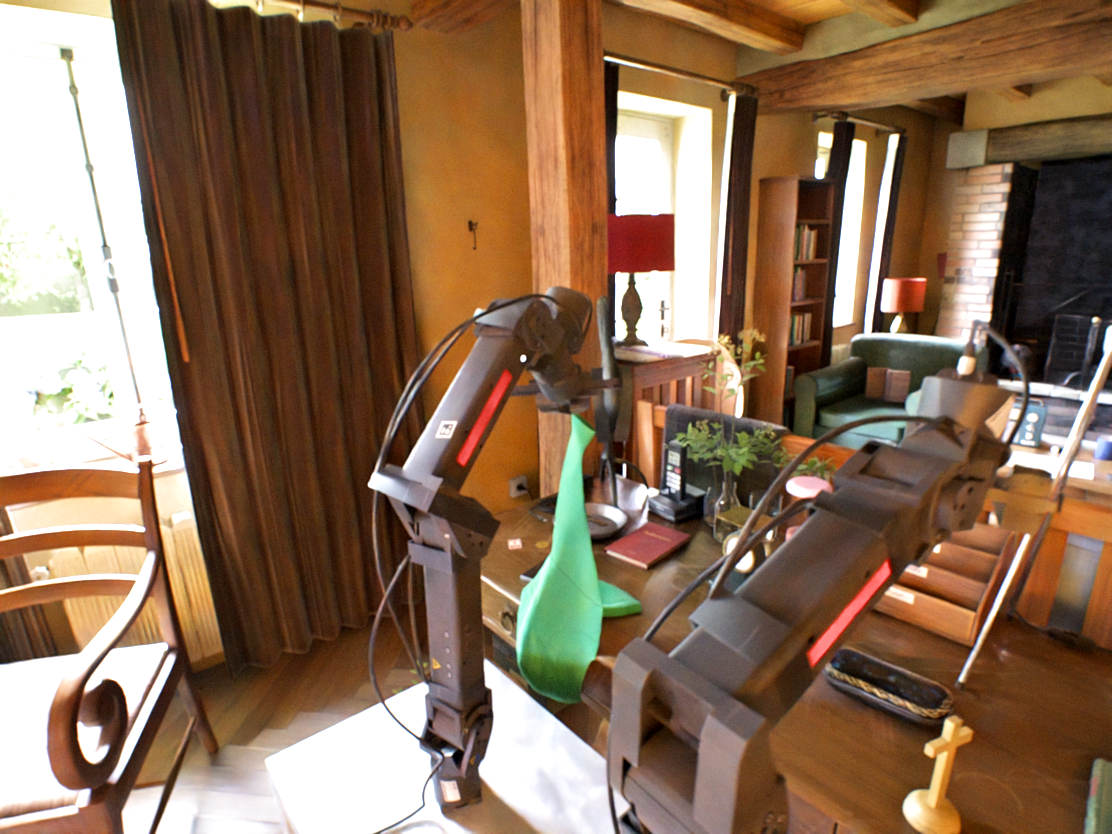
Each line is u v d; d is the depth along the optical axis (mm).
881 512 366
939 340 3630
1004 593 793
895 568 367
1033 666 865
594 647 956
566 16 1595
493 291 2563
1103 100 3634
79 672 1071
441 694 708
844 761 723
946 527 387
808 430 3646
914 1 2506
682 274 3593
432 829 703
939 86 2587
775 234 3573
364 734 853
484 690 730
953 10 2457
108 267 1860
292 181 1821
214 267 1768
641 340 2407
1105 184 4259
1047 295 4673
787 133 3695
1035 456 2654
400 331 2196
